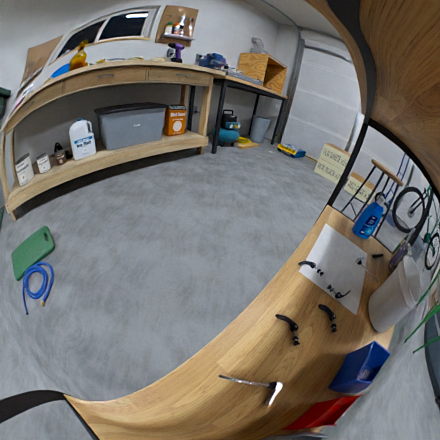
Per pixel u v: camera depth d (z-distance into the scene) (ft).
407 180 4.586
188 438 0.316
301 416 0.486
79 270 2.062
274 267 2.721
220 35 4.739
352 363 0.779
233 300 2.201
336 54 4.384
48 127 3.014
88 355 1.211
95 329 1.517
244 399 0.794
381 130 1.829
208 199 3.937
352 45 0.246
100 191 3.605
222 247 2.915
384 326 1.017
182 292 2.189
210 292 2.253
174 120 4.871
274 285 1.664
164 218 3.248
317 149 8.146
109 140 3.599
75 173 3.179
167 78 3.421
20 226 2.197
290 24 4.896
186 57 4.777
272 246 3.088
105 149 3.840
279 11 3.148
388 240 3.855
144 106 3.627
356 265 1.982
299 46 5.710
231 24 4.464
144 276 2.266
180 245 2.813
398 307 0.869
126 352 1.428
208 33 4.407
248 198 4.224
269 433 0.336
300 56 6.097
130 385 1.108
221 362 1.048
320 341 1.184
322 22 2.364
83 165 3.243
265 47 6.466
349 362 0.841
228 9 3.582
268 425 0.496
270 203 4.210
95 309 1.717
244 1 3.095
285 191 4.860
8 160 1.966
